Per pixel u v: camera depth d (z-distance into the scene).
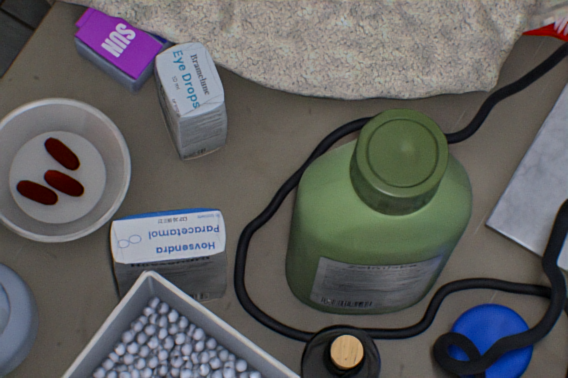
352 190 0.724
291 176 0.914
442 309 0.903
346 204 0.728
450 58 0.897
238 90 0.930
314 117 0.928
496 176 0.924
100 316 0.894
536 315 0.904
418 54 0.904
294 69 0.913
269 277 0.903
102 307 0.895
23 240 0.903
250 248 0.907
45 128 0.913
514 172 0.925
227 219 0.911
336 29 0.913
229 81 0.931
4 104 0.922
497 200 0.920
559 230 0.609
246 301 0.893
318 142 0.924
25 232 0.884
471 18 0.889
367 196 0.707
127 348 0.778
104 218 0.888
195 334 0.780
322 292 0.848
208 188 0.915
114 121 0.922
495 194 0.921
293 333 0.890
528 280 0.909
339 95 0.919
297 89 0.916
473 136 0.929
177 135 0.871
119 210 0.909
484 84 0.906
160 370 0.777
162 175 0.916
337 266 0.787
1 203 0.893
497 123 0.932
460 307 0.904
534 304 0.906
